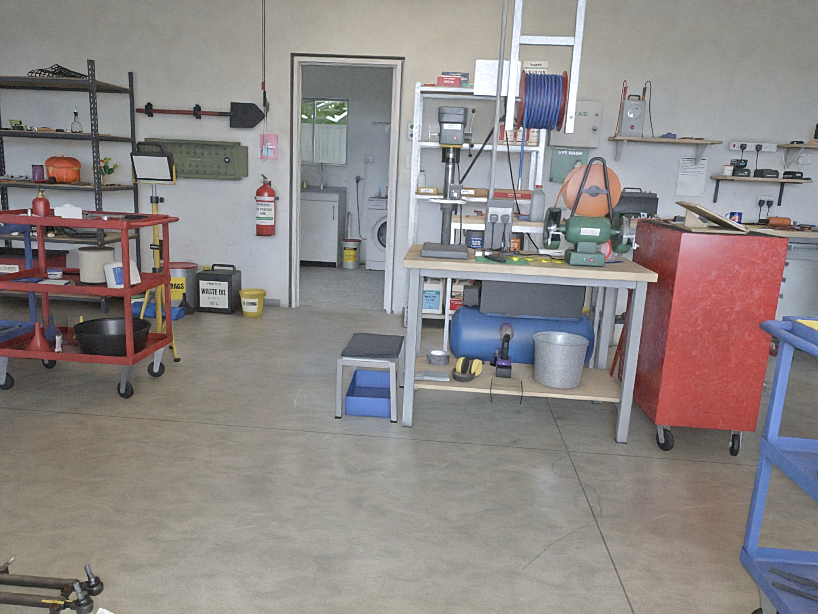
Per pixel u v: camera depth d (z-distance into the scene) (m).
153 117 5.086
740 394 2.733
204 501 2.235
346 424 2.963
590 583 1.883
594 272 2.714
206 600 1.732
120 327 3.439
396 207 5.211
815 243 4.292
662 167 4.852
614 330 4.577
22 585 1.741
